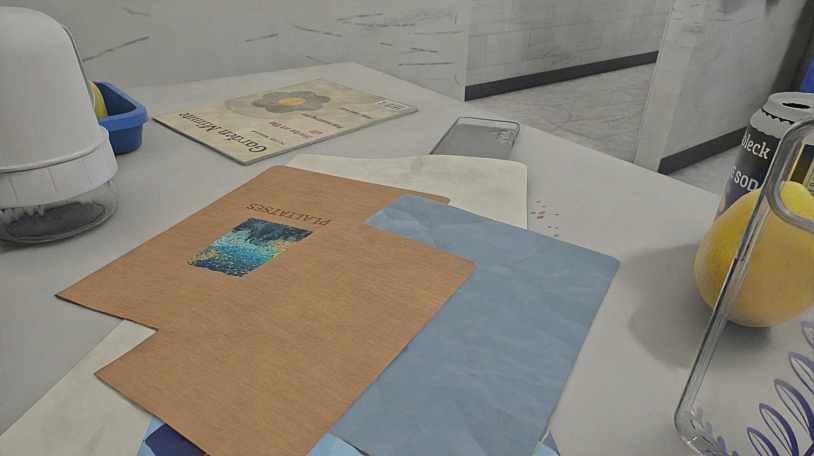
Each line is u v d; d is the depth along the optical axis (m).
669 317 0.334
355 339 0.301
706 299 0.324
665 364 0.297
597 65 4.068
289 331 0.306
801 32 2.624
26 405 0.263
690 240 0.419
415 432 0.248
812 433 0.197
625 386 0.282
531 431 0.250
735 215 0.300
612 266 0.381
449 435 0.247
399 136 0.621
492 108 3.255
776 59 2.582
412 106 0.715
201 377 0.275
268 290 0.340
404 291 0.343
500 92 3.543
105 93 0.633
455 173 0.506
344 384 0.272
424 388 0.272
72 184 0.379
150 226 0.422
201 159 0.546
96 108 0.561
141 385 0.271
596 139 2.789
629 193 0.494
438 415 0.257
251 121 0.644
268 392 0.267
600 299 0.346
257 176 0.506
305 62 1.120
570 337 0.312
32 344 0.301
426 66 1.318
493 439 0.246
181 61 0.974
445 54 1.339
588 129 2.932
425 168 0.516
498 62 3.423
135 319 0.318
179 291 0.342
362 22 1.162
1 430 0.251
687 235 0.426
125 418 0.256
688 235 0.426
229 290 0.340
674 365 0.296
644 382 0.284
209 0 0.960
